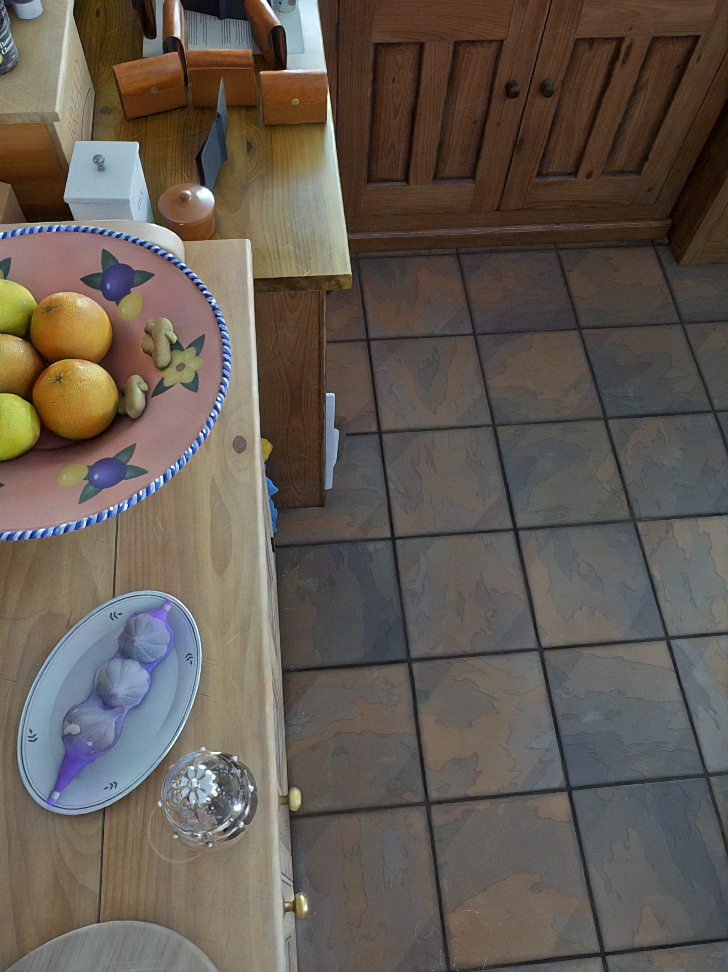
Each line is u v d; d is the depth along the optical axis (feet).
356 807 5.538
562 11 5.987
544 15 6.015
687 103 6.816
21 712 2.567
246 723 2.578
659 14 6.083
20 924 2.292
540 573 6.407
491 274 7.869
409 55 6.188
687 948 5.214
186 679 2.589
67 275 3.085
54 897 2.327
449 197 7.484
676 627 6.239
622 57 6.374
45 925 2.293
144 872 2.366
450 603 6.260
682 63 6.505
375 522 6.562
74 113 4.109
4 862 2.365
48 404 2.708
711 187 7.300
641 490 6.798
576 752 5.767
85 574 2.793
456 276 7.839
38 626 2.700
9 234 3.083
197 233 4.035
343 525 6.538
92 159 3.632
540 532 6.577
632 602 6.322
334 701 5.871
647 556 6.512
